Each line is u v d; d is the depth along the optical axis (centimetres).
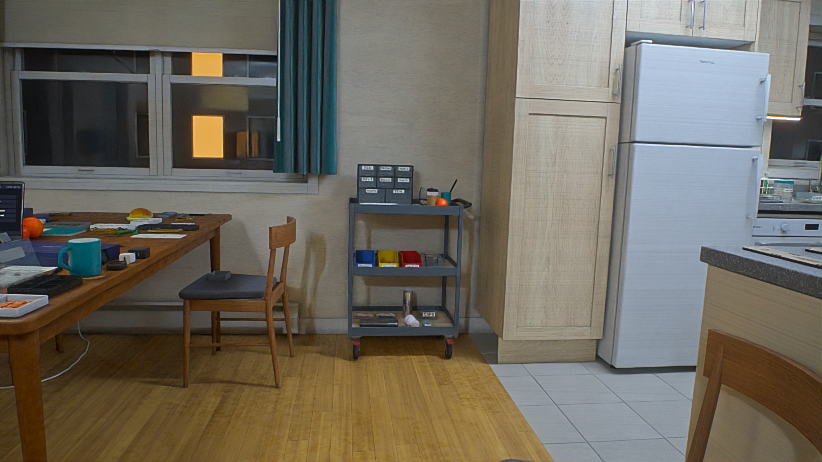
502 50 292.0
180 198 314.7
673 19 273.1
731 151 270.6
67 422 213.1
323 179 322.6
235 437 208.2
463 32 320.1
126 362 277.4
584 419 231.4
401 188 306.2
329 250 328.7
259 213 321.0
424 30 317.4
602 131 276.8
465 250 338.3
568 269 284.8
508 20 281.4
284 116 310.7
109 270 152.7
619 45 271.0
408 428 220.1
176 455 193.7
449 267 291.7
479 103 326.9
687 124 266.0
